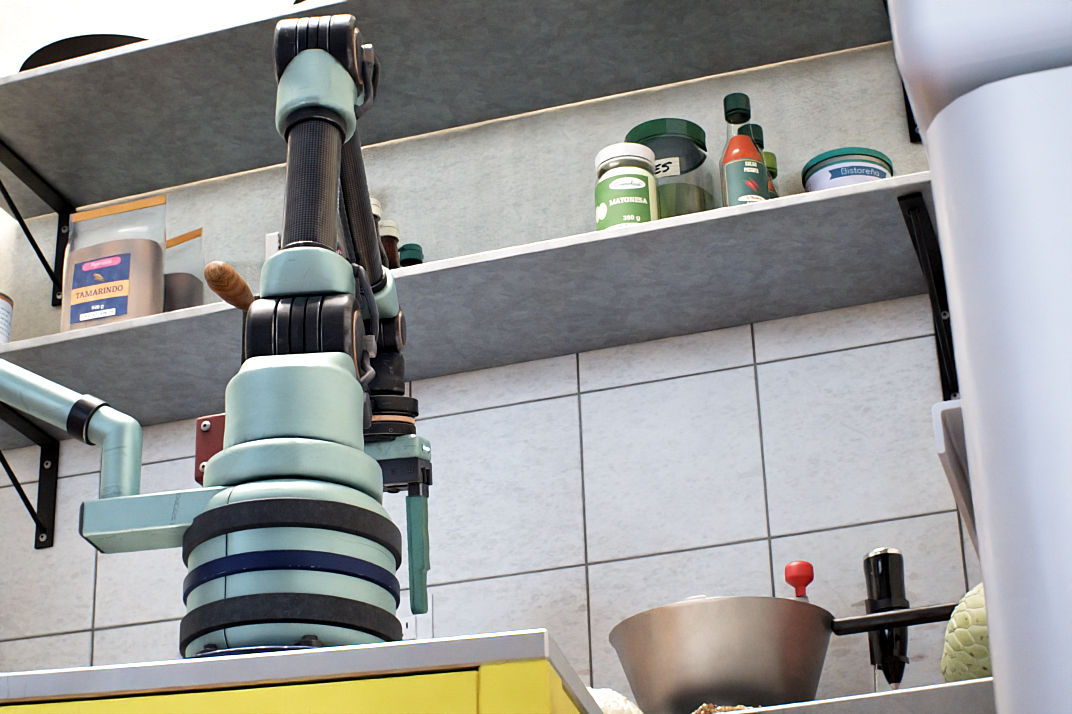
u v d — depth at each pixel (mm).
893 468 2150
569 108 2473
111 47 2405
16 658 2418
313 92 1489
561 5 2279
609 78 2417
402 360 1757
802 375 2228
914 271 2164
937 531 2106
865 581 2111
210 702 1047
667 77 2418
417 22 2302
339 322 1377
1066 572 505
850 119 2339
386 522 1281
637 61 2385
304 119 1488
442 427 2352
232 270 1846
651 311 2235
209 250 2567
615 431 2277
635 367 2300
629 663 1902
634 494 2238
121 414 1334
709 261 2133
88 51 2404
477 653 1025
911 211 2026
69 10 2820
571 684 1073
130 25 2768
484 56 2368
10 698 1071
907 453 2152
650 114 2431
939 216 578
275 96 2433
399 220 2489
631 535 2220
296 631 1218
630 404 2284
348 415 1320
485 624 2235
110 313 2314
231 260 2550
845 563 2126
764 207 2039
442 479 2325
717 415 2243
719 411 2244
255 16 2295
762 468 2203
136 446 1324
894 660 1927
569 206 2417
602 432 2282
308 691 1038
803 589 1925
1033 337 533
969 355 550
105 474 1313
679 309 2233
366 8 2274
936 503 2119
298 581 1230
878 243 2105
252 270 2533
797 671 1857
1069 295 533
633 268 2143
